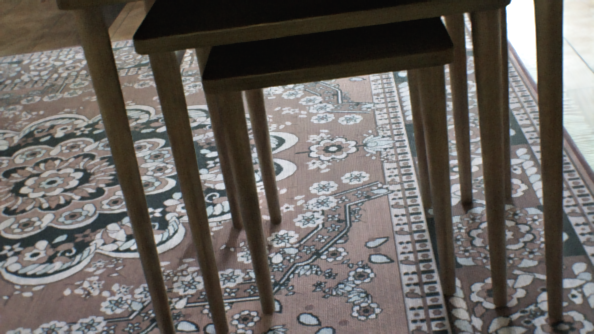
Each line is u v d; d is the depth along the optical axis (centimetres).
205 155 181.3
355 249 139.8
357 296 128.0
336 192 158.2
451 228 120.7
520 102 182.7
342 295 128.8
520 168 156.5
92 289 140.2
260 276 124.3
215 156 180.1
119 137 106.7
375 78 207.5
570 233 135.0
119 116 105.7
